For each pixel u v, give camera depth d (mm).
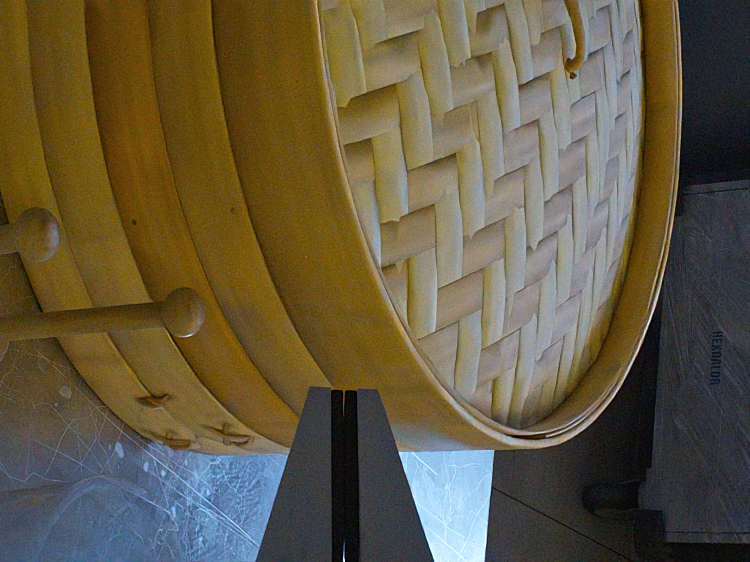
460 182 606
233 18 565
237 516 728
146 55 585
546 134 642
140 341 633
